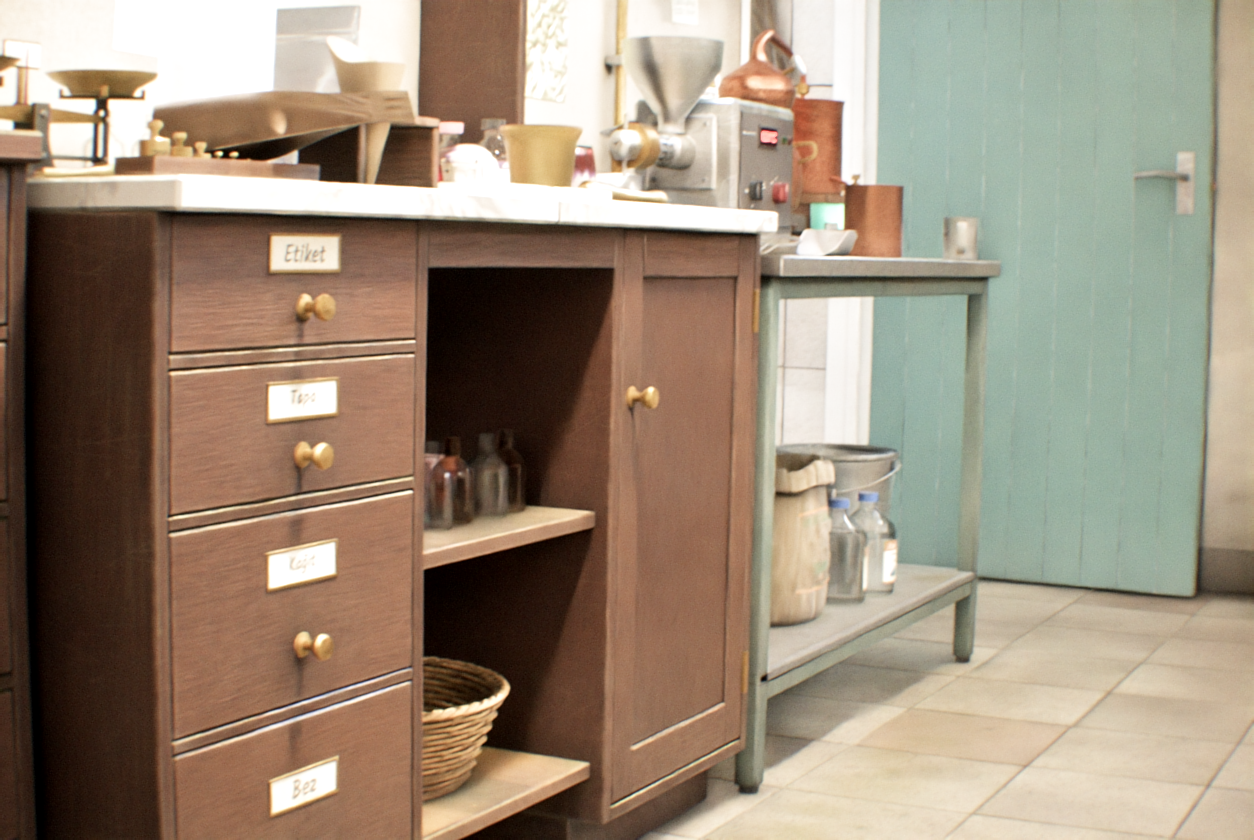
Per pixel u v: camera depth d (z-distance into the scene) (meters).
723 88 3.515
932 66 4.788
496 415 2.449
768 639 2.858
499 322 2.438
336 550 1.866
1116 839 2.628
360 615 1.911
